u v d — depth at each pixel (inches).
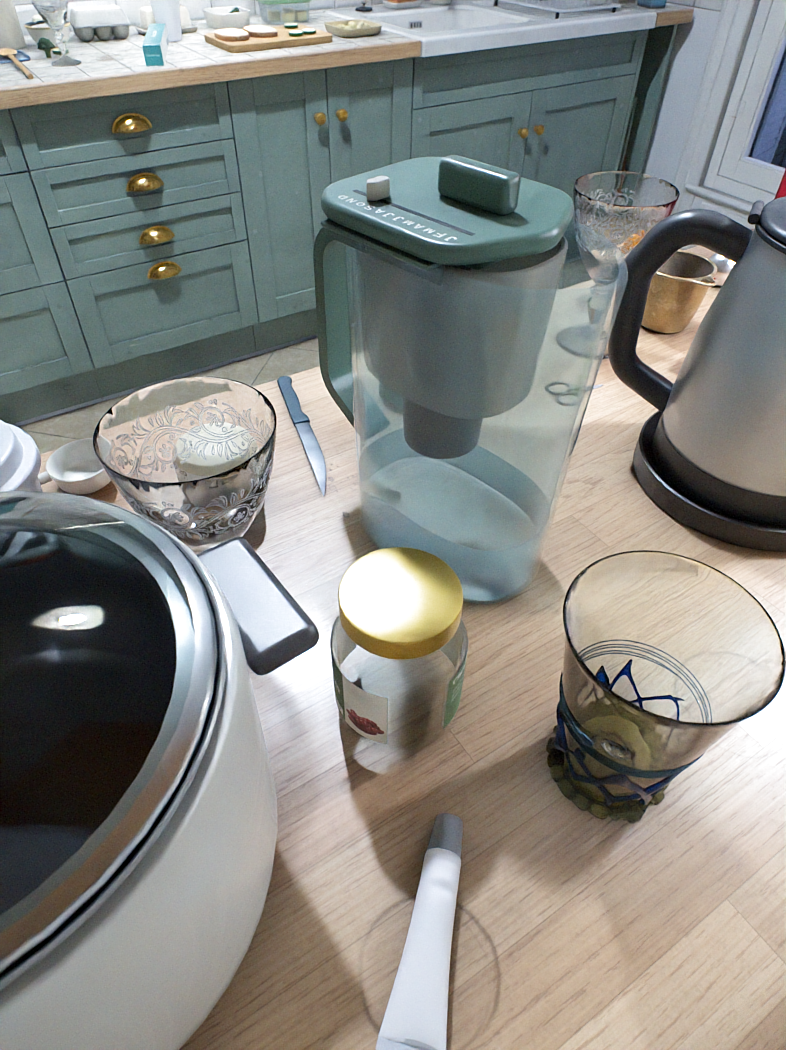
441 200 14.28
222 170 77.21
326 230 17.25
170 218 76.97
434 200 14.28
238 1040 12.01
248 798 10.37
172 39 77.28
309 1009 12.34
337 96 78.90
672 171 110.15
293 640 11.54
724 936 13.22
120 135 69.81
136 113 69.09
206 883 9.27
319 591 19.39
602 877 13.97
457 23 97.79
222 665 9.65
